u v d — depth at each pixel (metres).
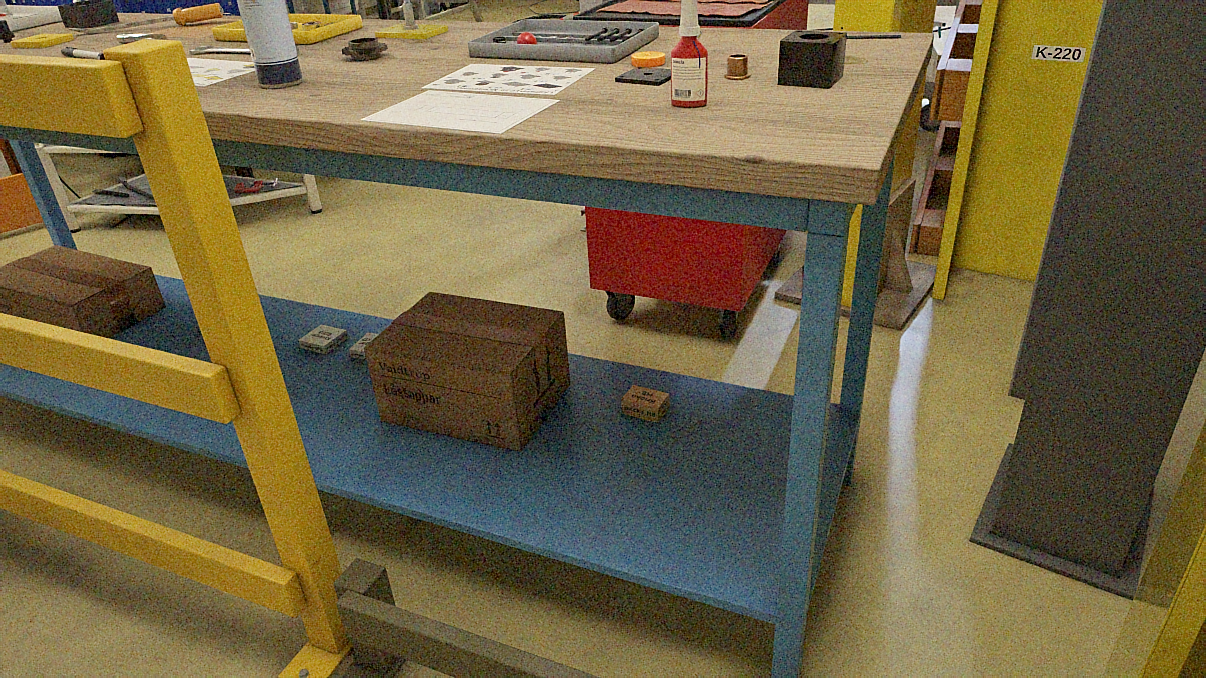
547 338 1.598
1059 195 1.674
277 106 1.127
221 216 1.020
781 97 1.030
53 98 0.932
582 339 2.256
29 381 1.879
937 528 1.578
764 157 0.841
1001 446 1.775
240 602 1.513
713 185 0.876
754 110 0.988
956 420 1.861
